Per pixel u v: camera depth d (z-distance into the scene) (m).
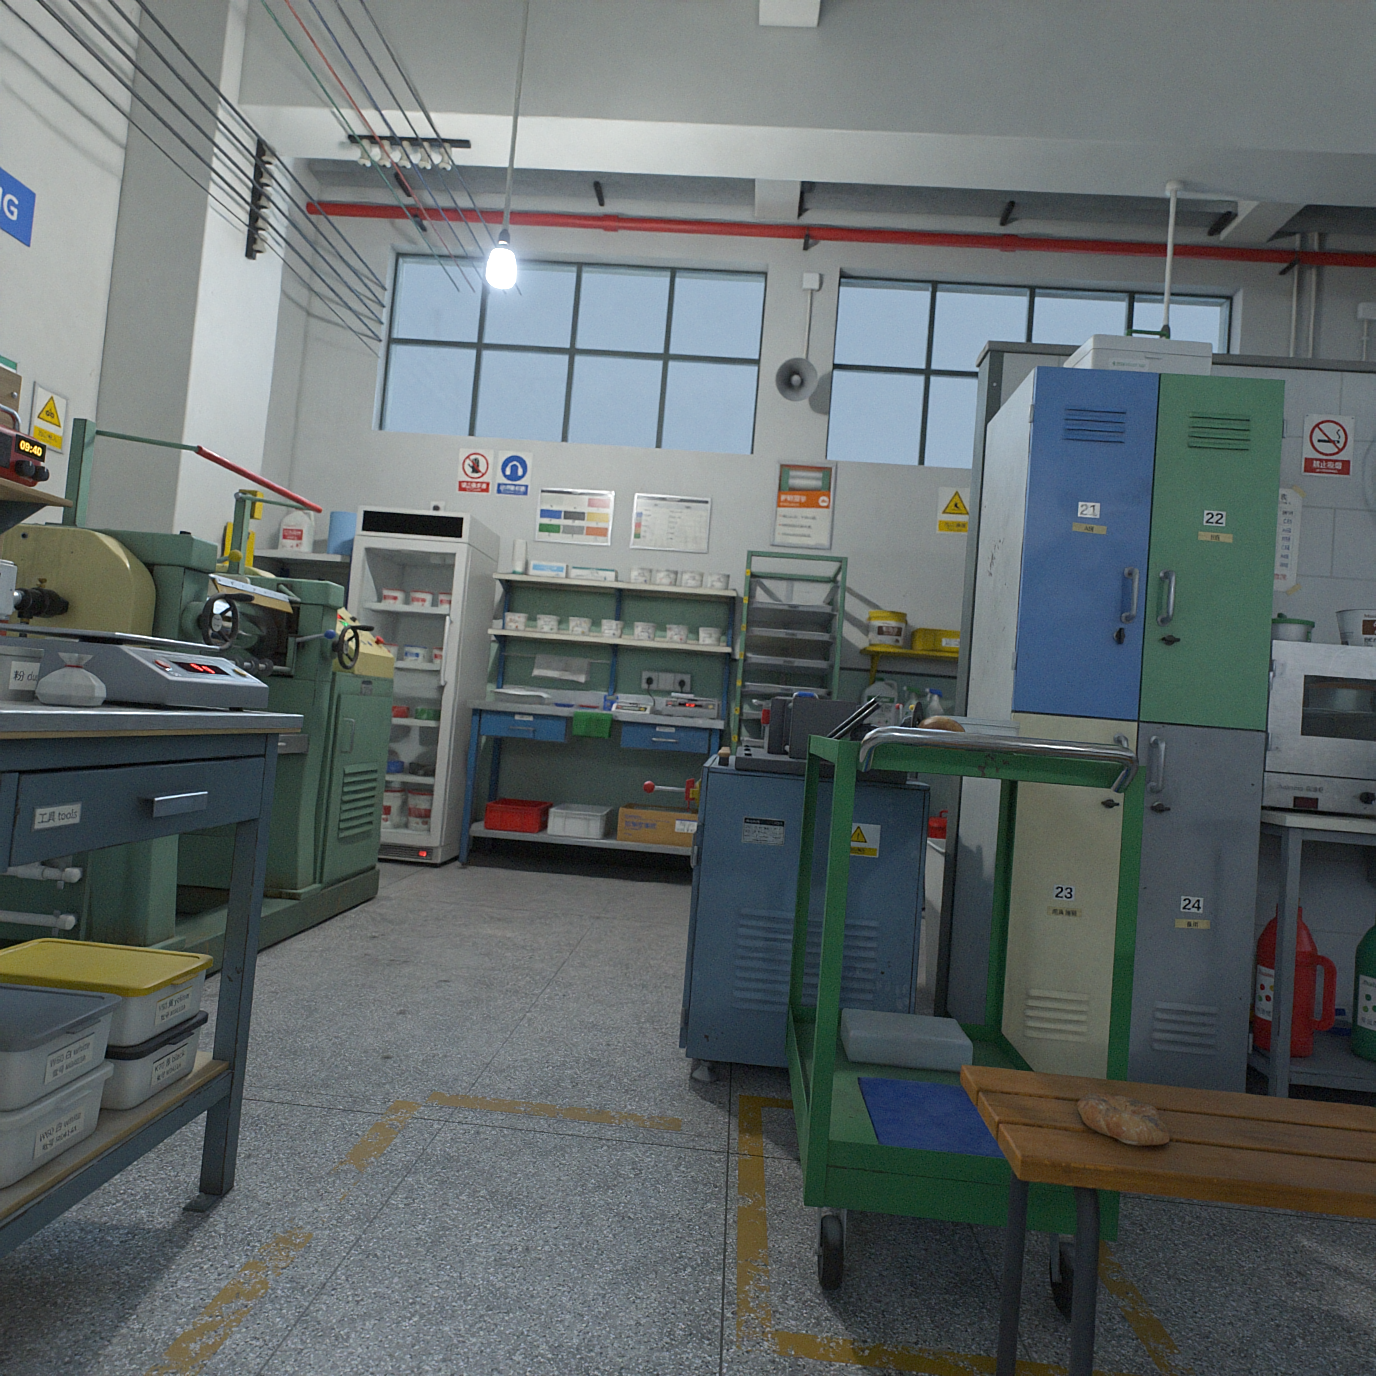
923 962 3.490
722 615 5.132
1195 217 4.967
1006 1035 2.181
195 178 3.757
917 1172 1.378
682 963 3.195
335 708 3.334
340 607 3.300
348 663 3.472
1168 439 2.223
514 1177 1.659
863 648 4.916
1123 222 5.069
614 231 5.181
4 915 2.167
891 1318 1.347
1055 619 2.219
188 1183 1.552
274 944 3.015
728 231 5.112
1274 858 2.603
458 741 4.716
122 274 3.756
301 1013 2.401
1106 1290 1.462
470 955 3.076
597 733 4.523
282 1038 2.221
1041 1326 1.357
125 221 3.766
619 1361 1.211
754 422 5.277
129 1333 1.189
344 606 5.263
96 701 1.184
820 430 5.152
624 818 4.663
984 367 2.764
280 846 3.168
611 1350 1.231
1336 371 2.658
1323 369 2.654
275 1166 1.629
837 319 5.277
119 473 3.717
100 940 2.368
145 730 1.185
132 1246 1.369
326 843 3.320
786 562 5.128
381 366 5.369
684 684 5.061
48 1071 1.147
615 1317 1.299
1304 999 2.171
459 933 3.352
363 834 3.641
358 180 5.279
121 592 2.304
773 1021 2.143
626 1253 1.455
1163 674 2.198
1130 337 2.295
